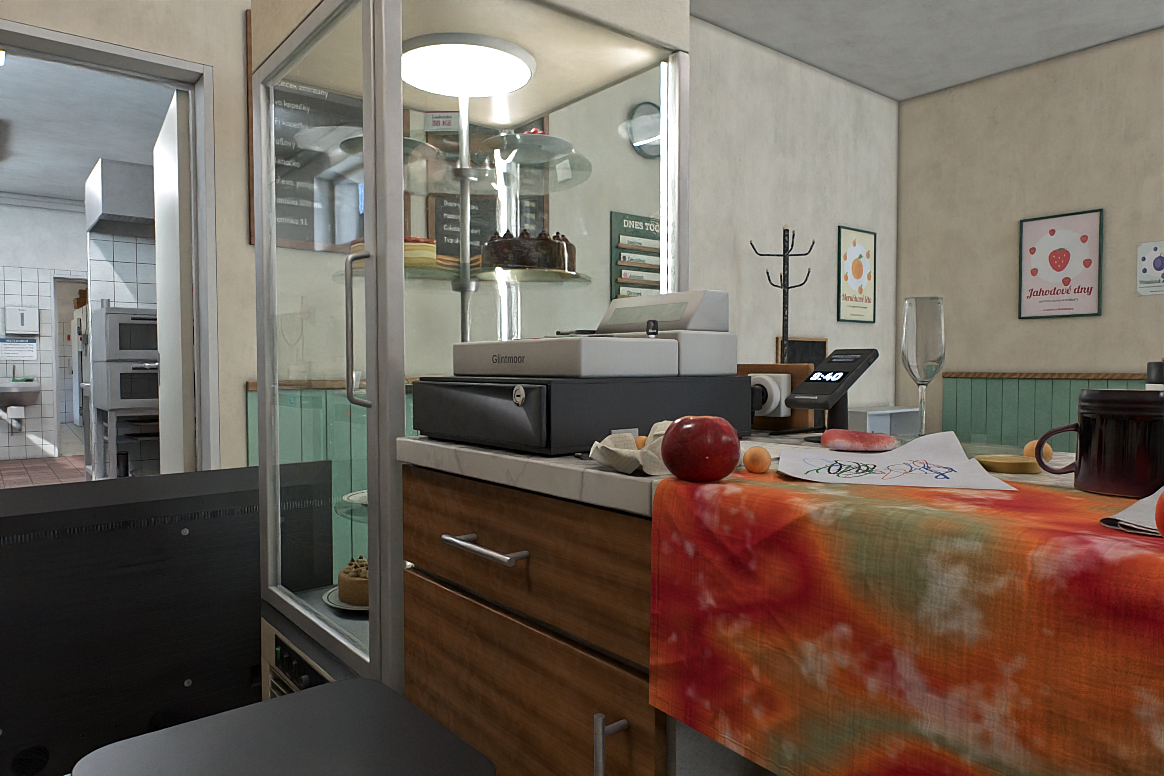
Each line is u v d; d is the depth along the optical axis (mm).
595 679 870
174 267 2876
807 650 618
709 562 698
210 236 2610
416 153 1667
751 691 663
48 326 8411
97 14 2389
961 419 5110
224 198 2635
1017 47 4487
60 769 1800
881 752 569
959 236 5105
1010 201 4850
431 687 1187
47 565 1773
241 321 2681
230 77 2638
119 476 5527
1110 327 4441
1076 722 467
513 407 999
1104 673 455
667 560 742
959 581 524
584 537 880
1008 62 4710
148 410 5167
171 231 2936
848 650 589
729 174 4294
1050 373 4669
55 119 5755
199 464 2725
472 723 1091
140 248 5732
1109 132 4422
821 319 4893
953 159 5124
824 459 925
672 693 741
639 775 815
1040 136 4706
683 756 806
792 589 628
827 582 603
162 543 1936
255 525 2092
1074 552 478
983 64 4740
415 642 1227
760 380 1308
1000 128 4887
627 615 824
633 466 797
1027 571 492
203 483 2010
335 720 989
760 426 1366
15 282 8217
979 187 4997
